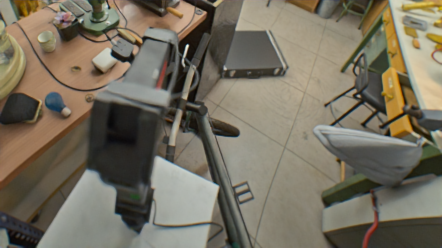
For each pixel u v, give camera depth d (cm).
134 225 41.8
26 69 80.7
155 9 111.8
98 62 81.9
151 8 113.4
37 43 92.3
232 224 88.9
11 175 53.4
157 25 106.7
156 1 113.1
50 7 111.8
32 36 95.5
